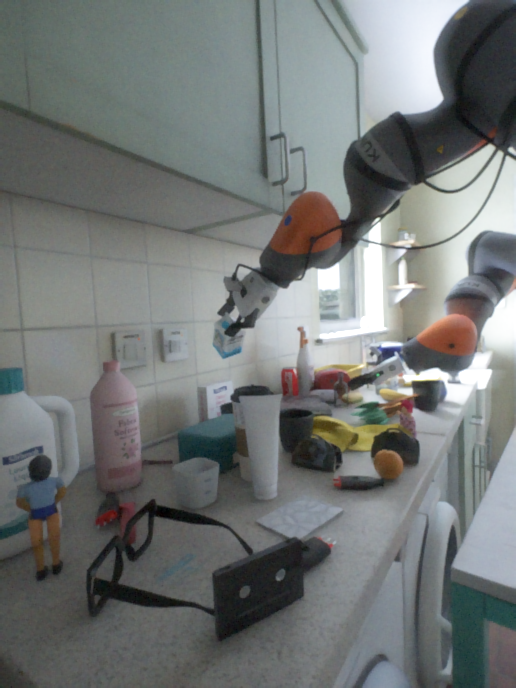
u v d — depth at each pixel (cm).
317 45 102.4
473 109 62.5
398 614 73.8
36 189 66.9
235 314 122.3
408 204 293.6
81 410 78.9
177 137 58.9
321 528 53.0
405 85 207.1
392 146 66.0
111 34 50.2
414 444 74.3
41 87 42.1
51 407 56.7
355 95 126.5
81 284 79.0
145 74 54.8
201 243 109.1
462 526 127.0
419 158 66.2
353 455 80.0
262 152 80.1
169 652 34.2
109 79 50.0
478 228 268.8
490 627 142.0
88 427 80.2
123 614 39.0
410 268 296.8
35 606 40.8
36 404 54.1
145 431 92.5
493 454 275.6
